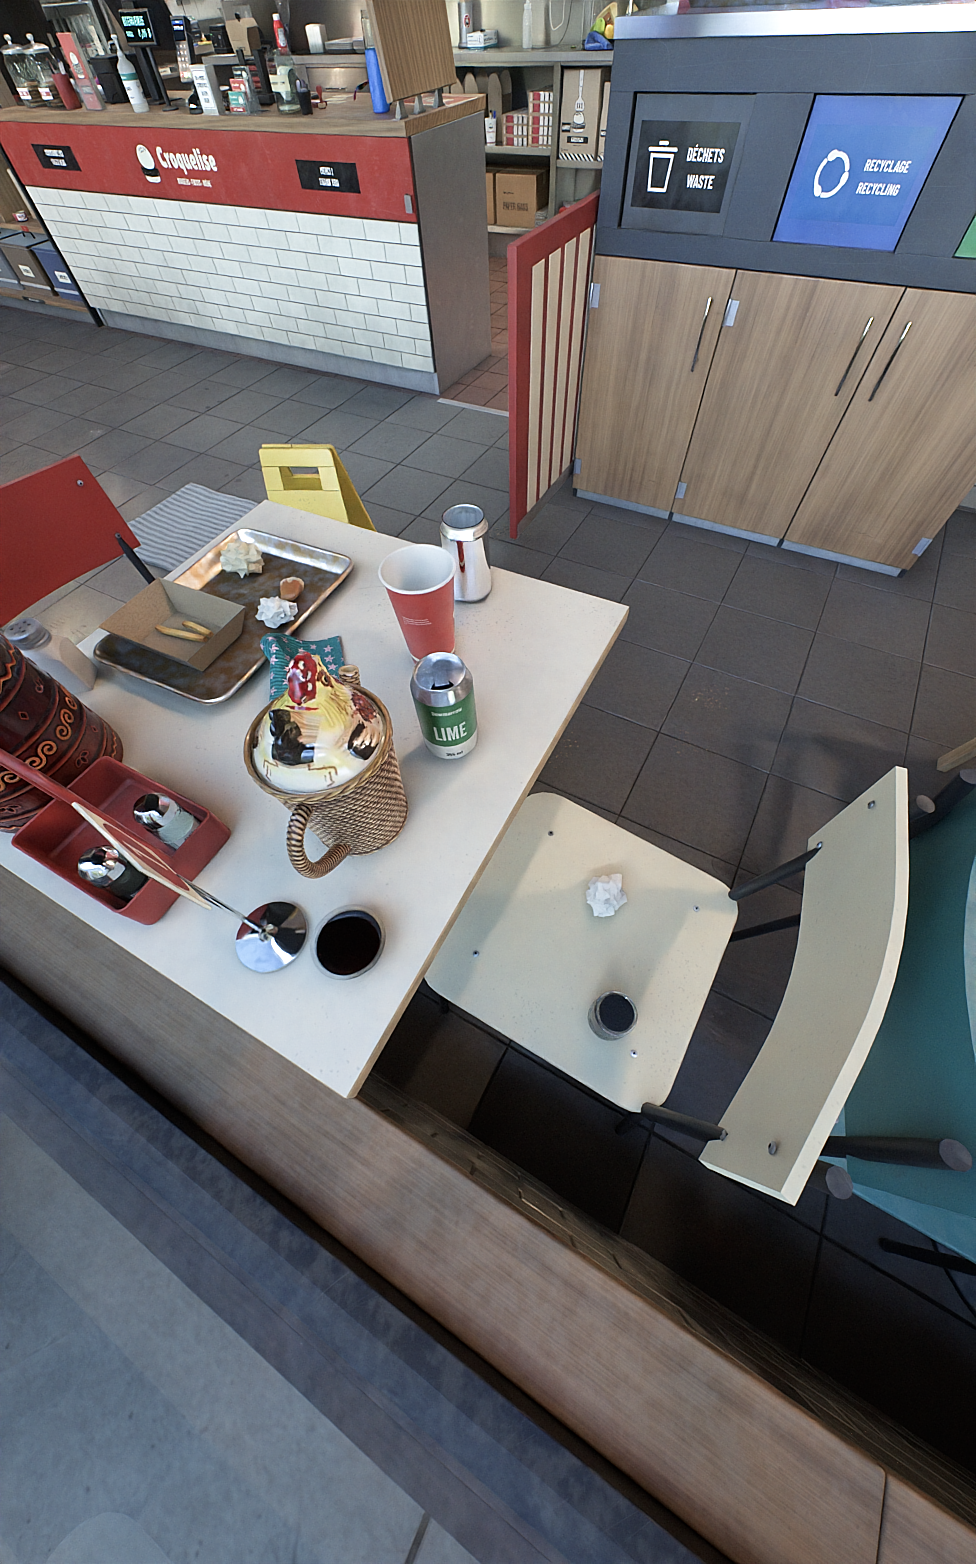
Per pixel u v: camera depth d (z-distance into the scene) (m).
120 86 2.538
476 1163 0.757
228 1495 0.791
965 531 1.954
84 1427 0.835
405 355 2.629
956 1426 0.797
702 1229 0.931
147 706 0.660
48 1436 0.831
